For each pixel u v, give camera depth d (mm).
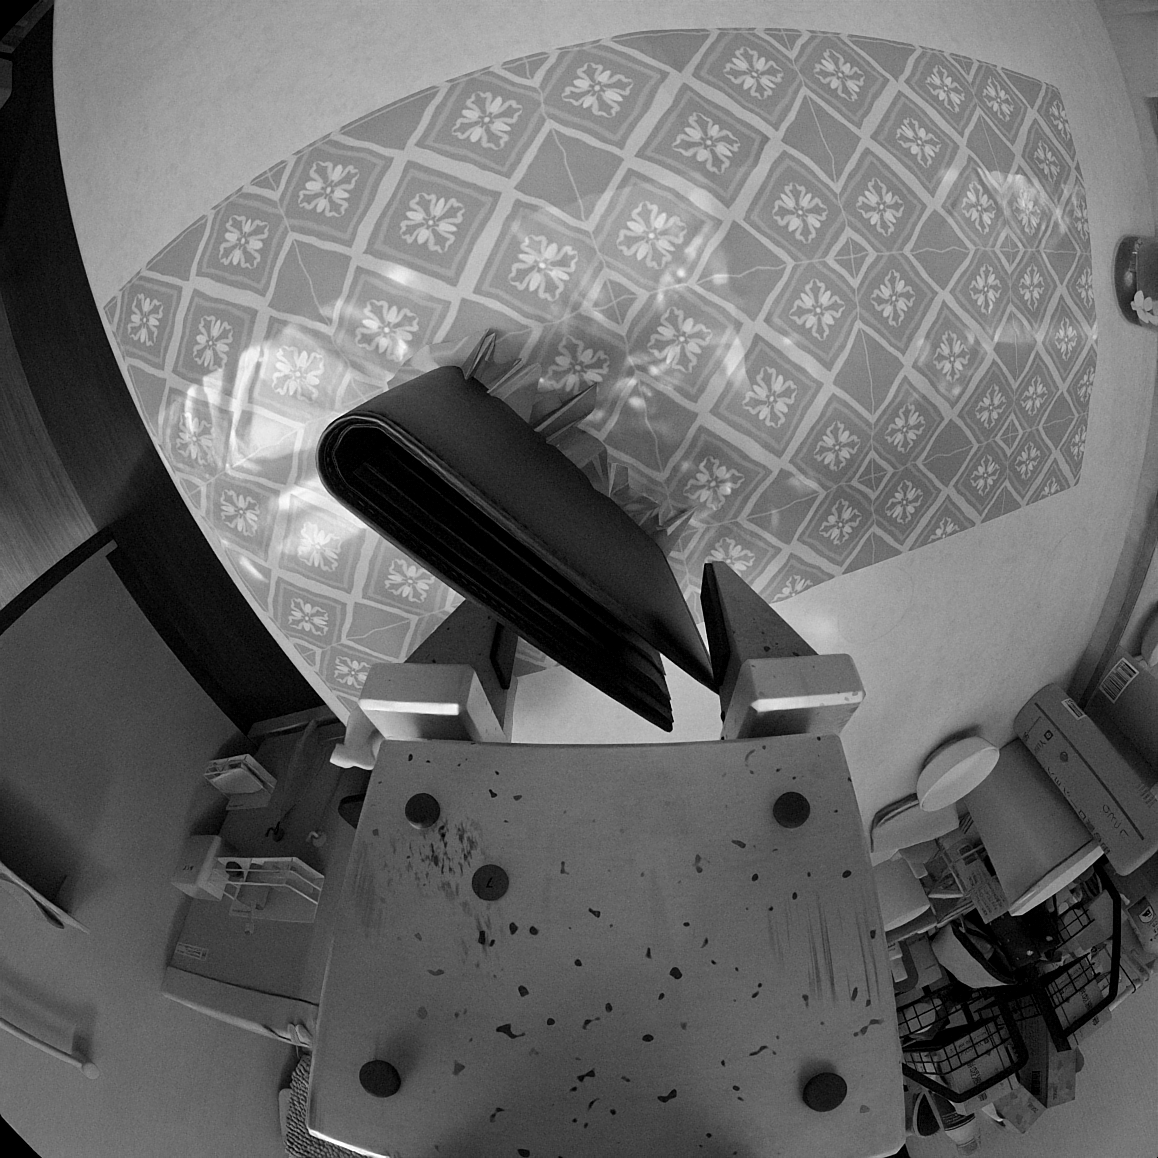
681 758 76
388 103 96
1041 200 111
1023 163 102
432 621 200
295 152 98
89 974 379
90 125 57
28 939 286
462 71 93
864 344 152
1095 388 163
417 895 60
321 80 85
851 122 105
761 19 84
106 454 772
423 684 89
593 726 246
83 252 90
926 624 236
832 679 83
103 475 796
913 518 196
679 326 147
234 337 126
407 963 52
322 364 139
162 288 111
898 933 422
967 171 109
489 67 93
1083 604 254
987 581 225
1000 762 331
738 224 125
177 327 120
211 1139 326
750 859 62
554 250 129
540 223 124
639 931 56
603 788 73
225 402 138
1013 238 123
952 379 158
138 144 74
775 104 104
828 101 102
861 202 122
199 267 111
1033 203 112
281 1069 675
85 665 722
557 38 89
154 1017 462
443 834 68
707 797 71
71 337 597
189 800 916
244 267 116
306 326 130
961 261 132
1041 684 299
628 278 136
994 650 260
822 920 54
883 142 108
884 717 277
